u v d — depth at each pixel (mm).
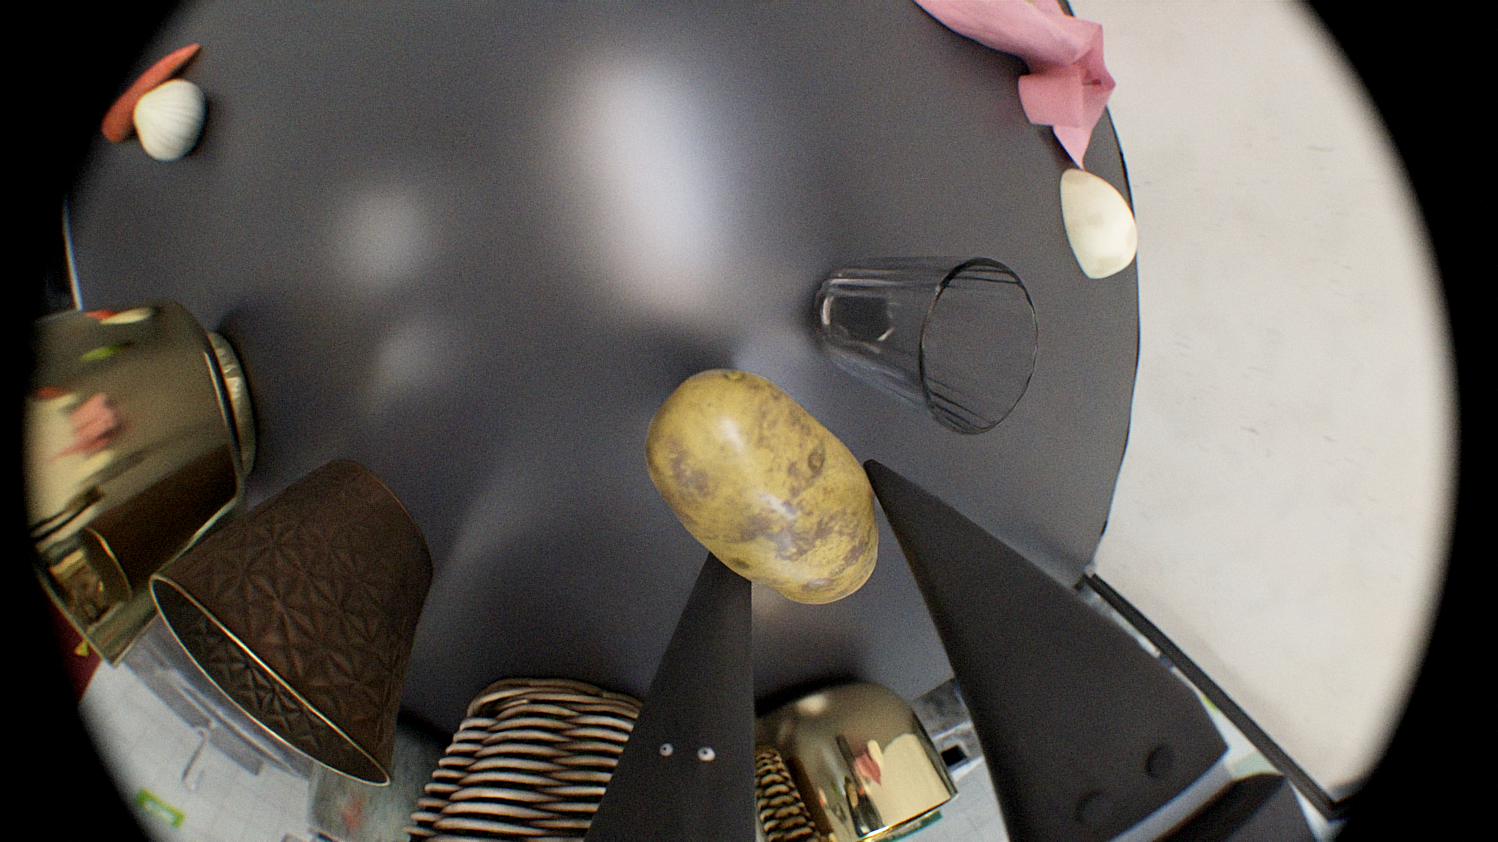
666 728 67
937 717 599
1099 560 451
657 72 134
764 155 166
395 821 119
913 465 260
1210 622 198
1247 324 129
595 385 193
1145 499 336
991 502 302
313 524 105
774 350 208
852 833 166
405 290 144
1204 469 230
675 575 248
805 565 98
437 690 249
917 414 245
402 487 181
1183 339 229
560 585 232
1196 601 232
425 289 148
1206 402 213
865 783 202
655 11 114
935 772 207
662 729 67
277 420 132
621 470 213
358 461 166
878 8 128
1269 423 123
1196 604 232
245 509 133
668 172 160
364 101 82
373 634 111
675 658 87
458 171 129
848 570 105
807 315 204
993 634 51
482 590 220
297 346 125
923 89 160
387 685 106
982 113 171
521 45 105
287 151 68
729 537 89
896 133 171
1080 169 200
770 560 94
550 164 144
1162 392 281
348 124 84
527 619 237
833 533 95
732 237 180
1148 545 339
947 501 284
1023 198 202
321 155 84
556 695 241
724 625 93
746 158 165
